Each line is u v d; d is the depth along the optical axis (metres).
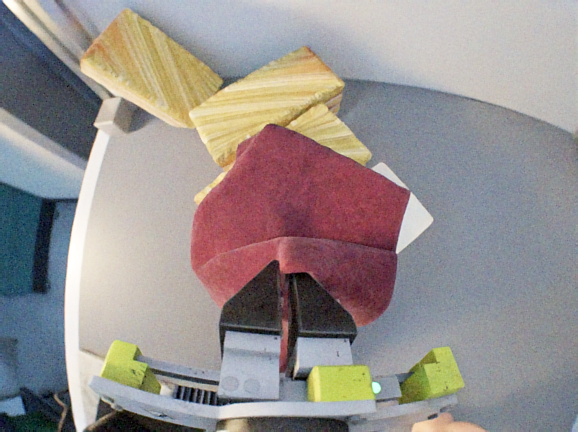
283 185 0.197
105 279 0.258
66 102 0.499
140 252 0.261
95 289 0.256
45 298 1.094
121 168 0.288
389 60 0.246
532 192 0.237
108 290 0.255
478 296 0.221
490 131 0.259
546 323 0.200
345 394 0.078
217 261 0.182
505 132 0.257
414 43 0.213
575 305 0.196
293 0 0.186
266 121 0.222
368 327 0.227
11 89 0.310
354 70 0.273
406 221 0.193
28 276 0.976
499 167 0.249
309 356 0.096
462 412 0.192
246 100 0.231
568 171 0.236
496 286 0.221
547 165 0.242
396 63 0.248
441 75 0.248
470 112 0.267
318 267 0.144
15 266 0.886
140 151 0.290
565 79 0.166
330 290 0.149
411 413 0.081
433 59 0.228
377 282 0.161
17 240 0.914
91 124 0.617
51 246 1.162
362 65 0.262
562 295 0.203
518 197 0.238
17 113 0.347
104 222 0.274
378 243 0.188
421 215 0.193
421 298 0.228
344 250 0.167
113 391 0.071
